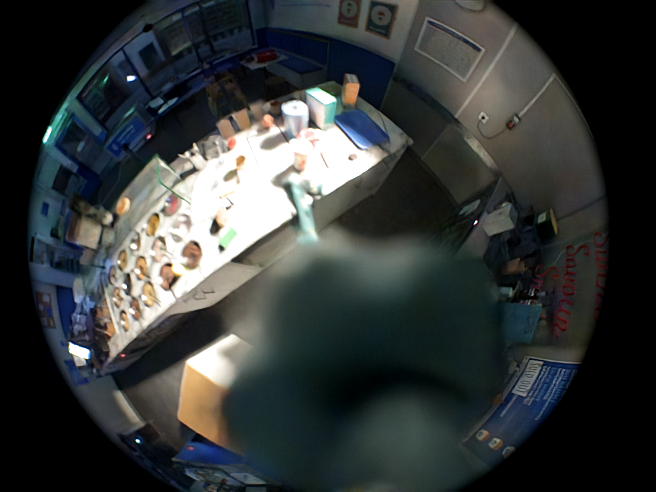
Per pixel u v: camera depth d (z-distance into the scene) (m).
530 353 0.280
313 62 2.060
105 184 1.914
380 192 1.894
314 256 0.104
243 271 1.194
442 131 1.408
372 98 1.894
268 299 0.093
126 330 0.606
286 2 1.029
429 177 1.990
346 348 0.060
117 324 0.595
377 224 1.798
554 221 0.510
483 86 0.649
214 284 1.003
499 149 0.916
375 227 1.789
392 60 1.190
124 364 0.866
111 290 0.658
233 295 1.575
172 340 1.382
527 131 0.522
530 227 0.784
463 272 0.069
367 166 0.918
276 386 0.055
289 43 1.919
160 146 2.084
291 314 0.076
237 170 0.853
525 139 0.587
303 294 0.084
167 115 2.343
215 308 1.530
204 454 0.460
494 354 0.055
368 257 0.102
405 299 0.066
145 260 0.762
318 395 0.054
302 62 1.994
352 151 0.894
